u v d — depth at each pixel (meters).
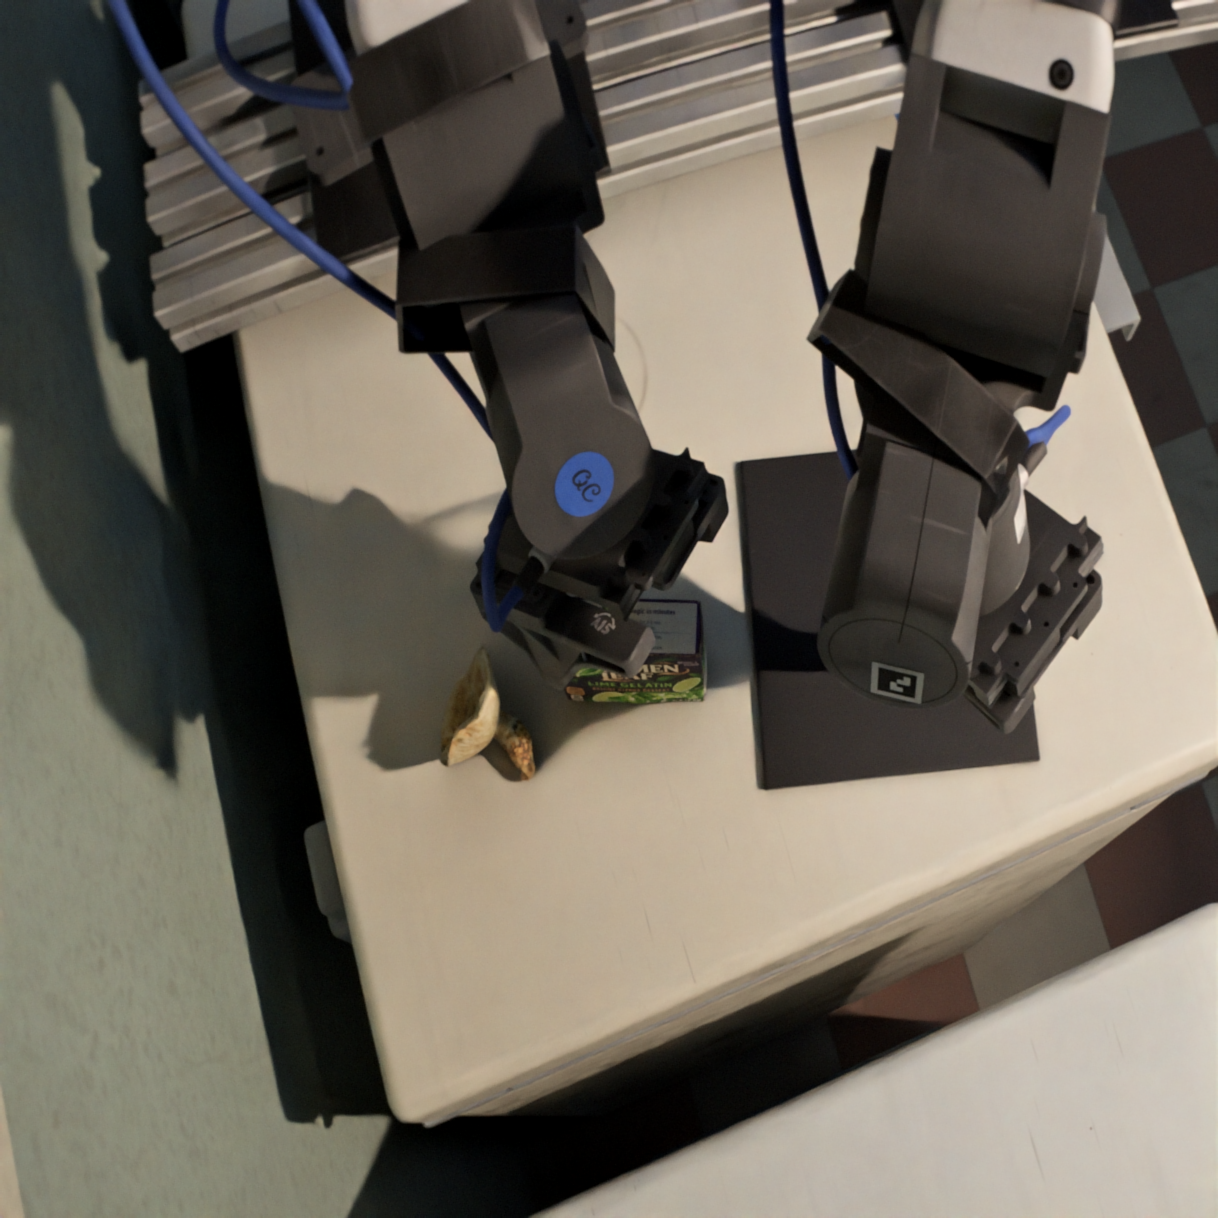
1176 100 1.743
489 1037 0.653
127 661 0.650
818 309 0.406
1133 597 0.692
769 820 0.672
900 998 1.521
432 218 0.402
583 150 0.417
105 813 0.576
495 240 0.411
